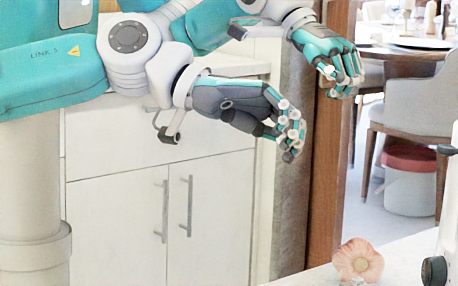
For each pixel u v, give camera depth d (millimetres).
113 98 2189
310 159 2574
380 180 4750
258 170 2573
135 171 2281
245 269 2622
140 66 798
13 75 795
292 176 2539
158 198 2349
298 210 2586
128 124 2236
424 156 4329
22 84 791
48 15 960
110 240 2273
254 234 2616
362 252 967
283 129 766
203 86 786
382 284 986
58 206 1090
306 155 2559
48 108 824
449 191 882
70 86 802
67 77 794
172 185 2372
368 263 964
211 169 2452
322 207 2598
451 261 863
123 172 2259
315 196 2613
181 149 2367
